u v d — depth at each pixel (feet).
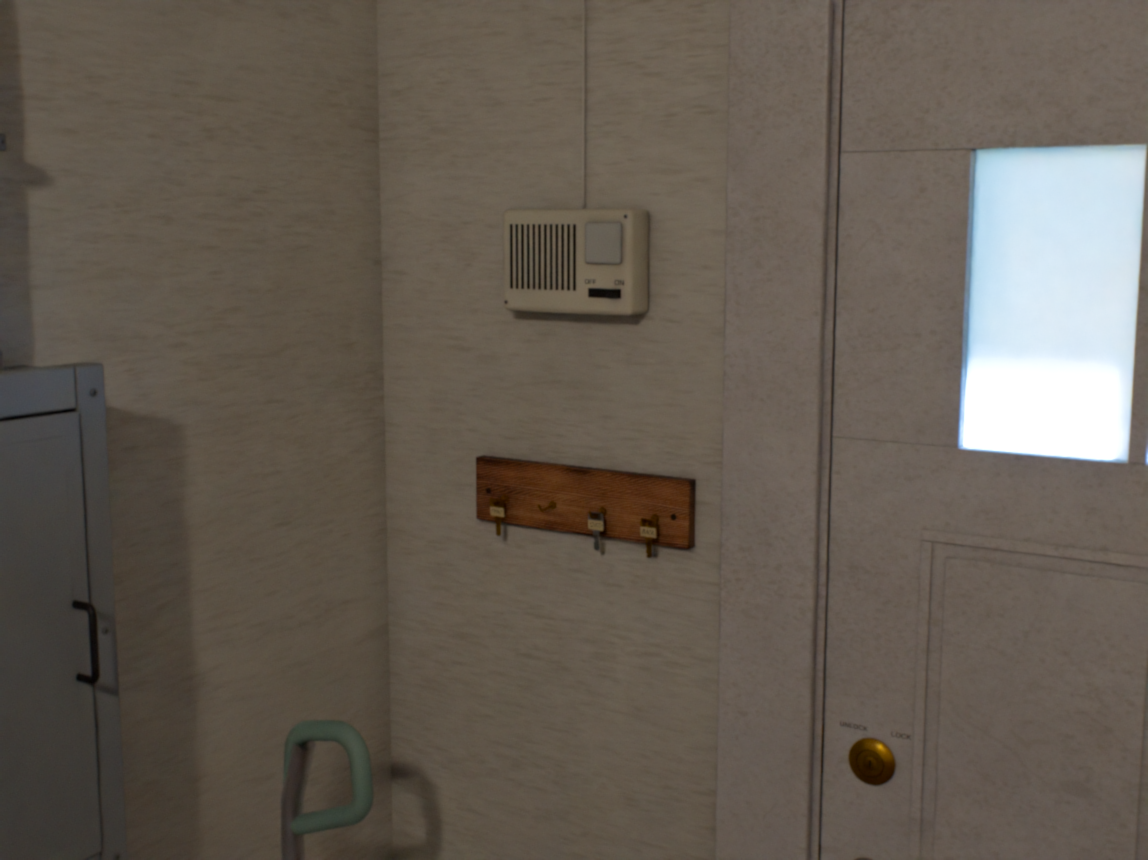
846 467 5.594
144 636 5.678
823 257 5.492
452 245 6.496
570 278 5.974
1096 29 4.895
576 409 6.244
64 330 5.235
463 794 6.876
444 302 6.562
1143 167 4.927
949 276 5.278
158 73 5.510
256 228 6.022
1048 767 5.292
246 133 5.929
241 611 6.128
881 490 5.528
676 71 5.776
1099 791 5.201
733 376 5.752
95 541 4.931
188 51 5.629
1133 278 4.990
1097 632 5.133
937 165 5.250
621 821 6.393
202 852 6.046
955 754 5.482
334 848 6.785
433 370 6.647
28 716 4.731
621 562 6.218
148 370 5.586
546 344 6.286
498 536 6.564
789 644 5.769
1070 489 5.138
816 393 5.568
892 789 5.662
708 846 6.161
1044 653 5.246
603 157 6.010
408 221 6.616
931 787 5.571
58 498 4.763
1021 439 5.273
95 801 5.004
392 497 6.882
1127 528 5.048
